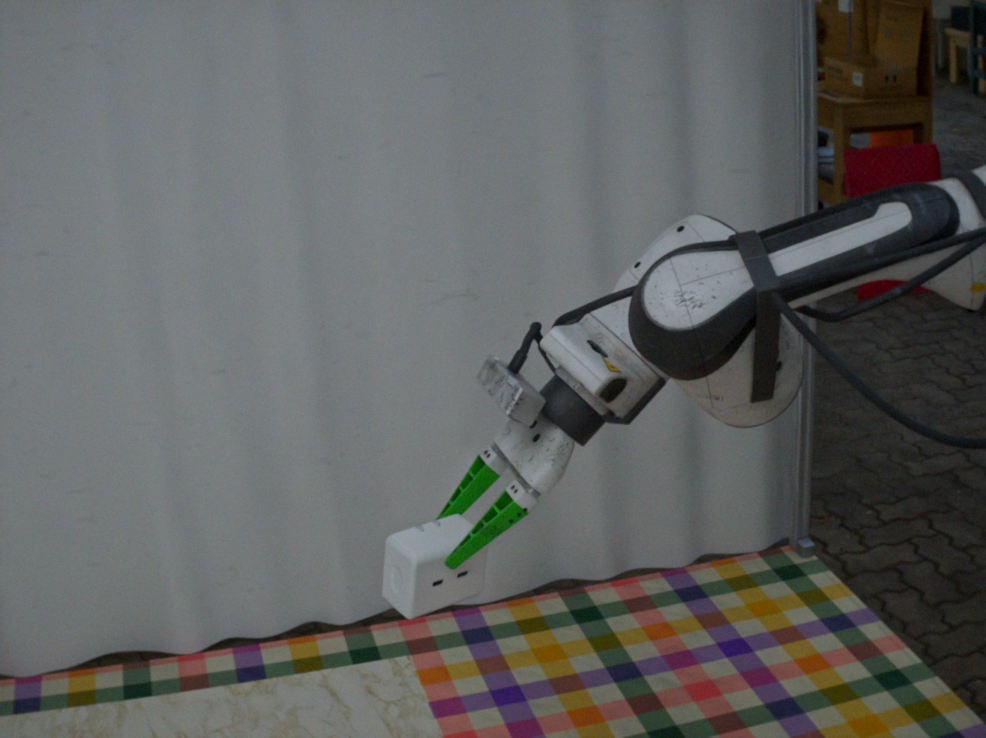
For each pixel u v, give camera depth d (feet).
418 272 4.943
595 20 4.821
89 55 4.372
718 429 5.499
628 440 5.421
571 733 4.557
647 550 5.600
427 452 5.192
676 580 5.511
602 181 5.026
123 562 5.039
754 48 4.992
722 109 5.035
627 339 3.589
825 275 3.092
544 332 5.193
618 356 3.588
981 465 12.958
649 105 4.947
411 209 4.859
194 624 5.134
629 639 5.109
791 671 4.811
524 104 4.871
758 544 5.683
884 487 12.684
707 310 3.172
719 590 5.408
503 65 4.799
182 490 4.985
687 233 3.623
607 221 5.088
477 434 5.194
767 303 3.137
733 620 5.182
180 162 4.590
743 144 5.094
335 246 4.872
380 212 4.854
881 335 16.670
